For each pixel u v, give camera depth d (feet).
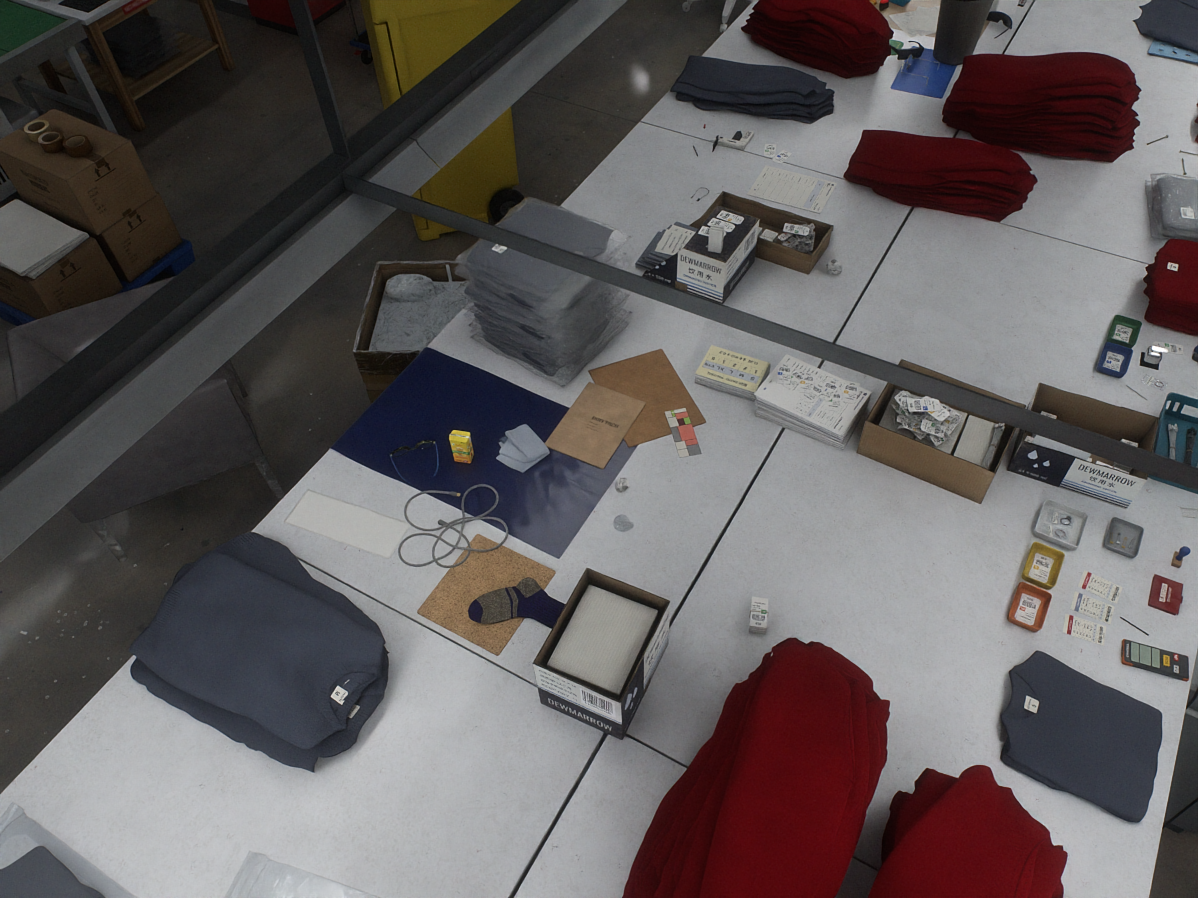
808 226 10.921
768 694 6.501
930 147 11.654
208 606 8.028
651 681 7.827
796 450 9.313
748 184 12.079
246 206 17.063
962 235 11.286
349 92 19.390
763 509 8.880
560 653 7.315
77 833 7.223
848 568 8.443
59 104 19.459
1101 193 11.689
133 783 7.449
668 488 9.075
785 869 6.013
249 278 5.701
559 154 17.749
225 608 8.002
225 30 21.207
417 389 10.011
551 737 7.555
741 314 5.167
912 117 12.889
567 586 8.429
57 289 14.035
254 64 20.226
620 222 11.685
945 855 5.731
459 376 10.113
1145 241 11.092
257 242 5.705
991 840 5.788
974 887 5.560
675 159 12.481
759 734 6.341
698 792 6.592
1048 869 5.637
